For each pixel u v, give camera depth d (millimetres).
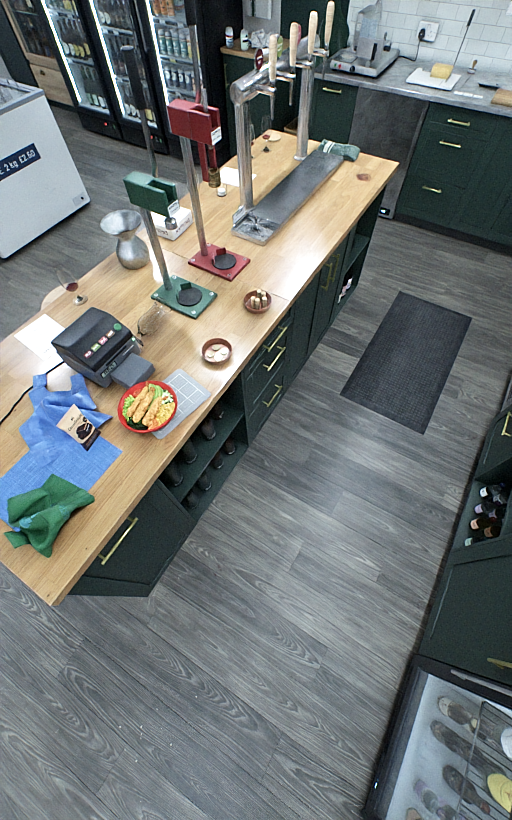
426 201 2912
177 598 1697
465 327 2527
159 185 1022
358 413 2194
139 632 1630
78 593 1010
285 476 1996
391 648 1578
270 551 1796
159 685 1529
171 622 1647
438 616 1489
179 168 3762
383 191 2003
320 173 1790
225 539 1830
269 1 2859
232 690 1515
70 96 3966
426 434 2111
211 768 1392
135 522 1039
